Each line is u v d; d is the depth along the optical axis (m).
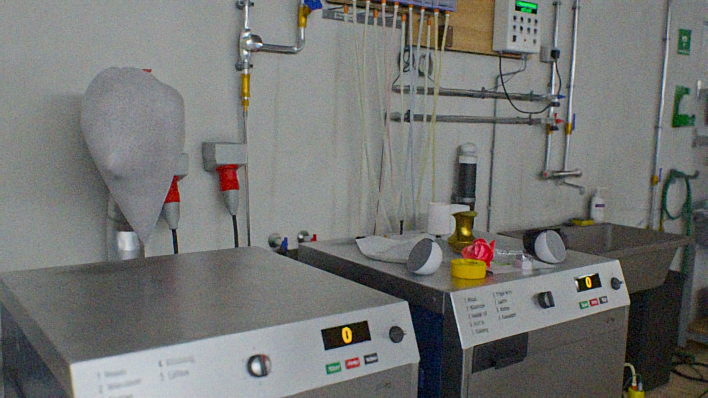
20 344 1.400
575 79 3.297
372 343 1.374
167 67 2.043
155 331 1.206
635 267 2.923
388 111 2.460
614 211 3.657
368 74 2.515
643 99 3.698
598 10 3.344
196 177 2.146
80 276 1.576
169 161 1.605
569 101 3.251
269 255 1.875
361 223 2.583
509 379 1.633
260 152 2.276
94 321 1.250
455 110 2.817
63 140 1.886
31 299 1.376
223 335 1.197
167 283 1.539
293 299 1.442
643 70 3.663
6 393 1.592
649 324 3.410
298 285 1.560
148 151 1.500
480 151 2.942
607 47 3.430
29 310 1.302
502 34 2.796
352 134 2.504
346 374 1.318
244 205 2.264
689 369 3.860
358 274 1.821
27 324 1.302
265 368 1.189
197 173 2.146
